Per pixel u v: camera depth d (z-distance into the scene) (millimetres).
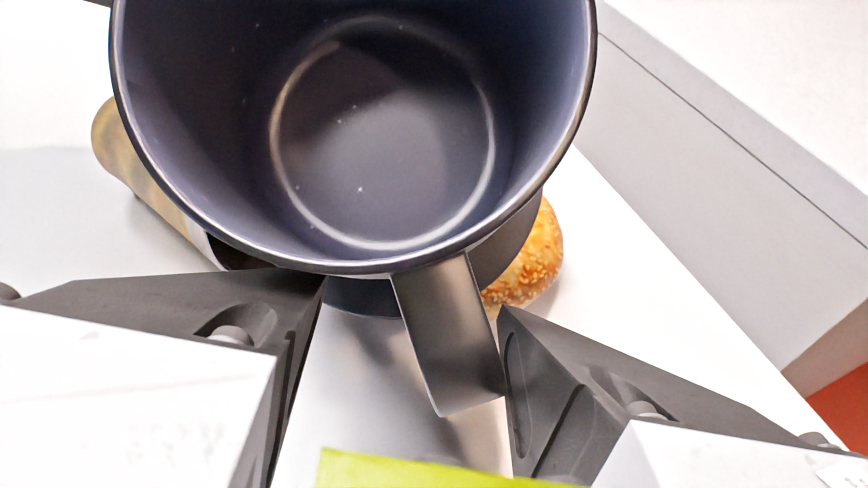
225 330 64
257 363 55
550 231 246
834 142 365
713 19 473
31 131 333
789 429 223
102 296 67
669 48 440
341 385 230
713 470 58
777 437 72
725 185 433
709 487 55
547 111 113
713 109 419
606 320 255
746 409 82
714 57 431
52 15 427
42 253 271
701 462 58
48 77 371
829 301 381
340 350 241
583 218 298
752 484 57
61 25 417
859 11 496
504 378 99
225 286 86
